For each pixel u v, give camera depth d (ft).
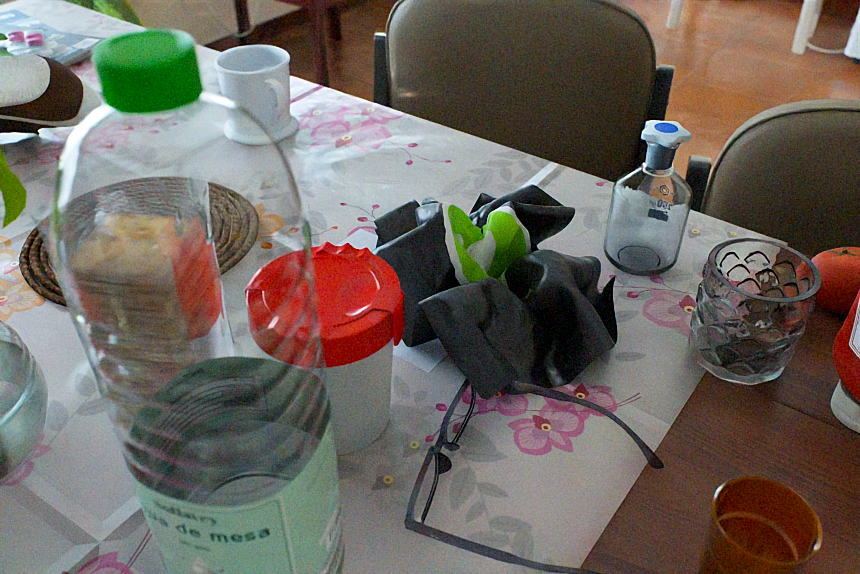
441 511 1.685
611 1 3.557
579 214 2.625
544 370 1.999
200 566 1.283
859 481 1.754
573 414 1.907
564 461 1.791
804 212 2.818
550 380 1.989
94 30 4.029
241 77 2.858
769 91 9.380
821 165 2.685
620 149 3.949
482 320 1.914
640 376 2.011
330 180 2.811
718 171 2.907
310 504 1.281
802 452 1.820
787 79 9.668
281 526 1.235
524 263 2.113
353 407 1.708
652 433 1.860
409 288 2.113
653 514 1.684
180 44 0.896
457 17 3.713
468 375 1.839
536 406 1.928
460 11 3.696
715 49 10.462
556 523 1.660
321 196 2.723
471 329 1.865
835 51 10.371
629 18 3.535
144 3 9.045
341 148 3.004
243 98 2.915
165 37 0.918
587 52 3.616
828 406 1.936
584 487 1.733
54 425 1.881
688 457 1.808
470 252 2.205
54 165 2.898
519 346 1.953
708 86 9.500
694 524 1.664
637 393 1.963
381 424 1.831
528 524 1.658
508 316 1.952
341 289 1.666
